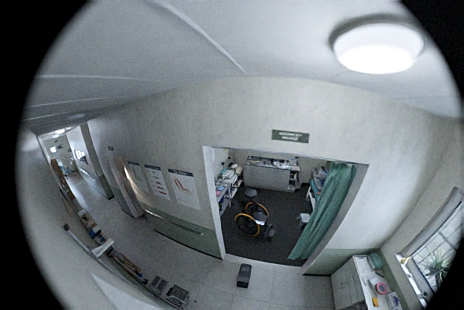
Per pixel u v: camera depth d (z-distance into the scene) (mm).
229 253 2314
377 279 828
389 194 843
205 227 1774
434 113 413
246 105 937
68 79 225
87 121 1786
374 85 477
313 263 1567
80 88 347
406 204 801
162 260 1968
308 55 388
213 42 328
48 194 398
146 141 1395
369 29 131
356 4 97
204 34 272
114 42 185
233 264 2089
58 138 3916
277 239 2619
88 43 137
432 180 587
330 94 727
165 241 2402
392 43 118
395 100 550
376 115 659
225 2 153
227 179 3557
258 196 4111
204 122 1087
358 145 803
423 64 140
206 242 1995
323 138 878
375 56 177
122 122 1404
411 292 441
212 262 2102
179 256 2128
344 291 1105
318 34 235
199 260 2112
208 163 1344
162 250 2178
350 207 1033
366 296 736
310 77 686
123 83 536
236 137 1071
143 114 1234
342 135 819
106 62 260
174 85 922
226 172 3719
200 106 1031
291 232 2770
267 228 2701
